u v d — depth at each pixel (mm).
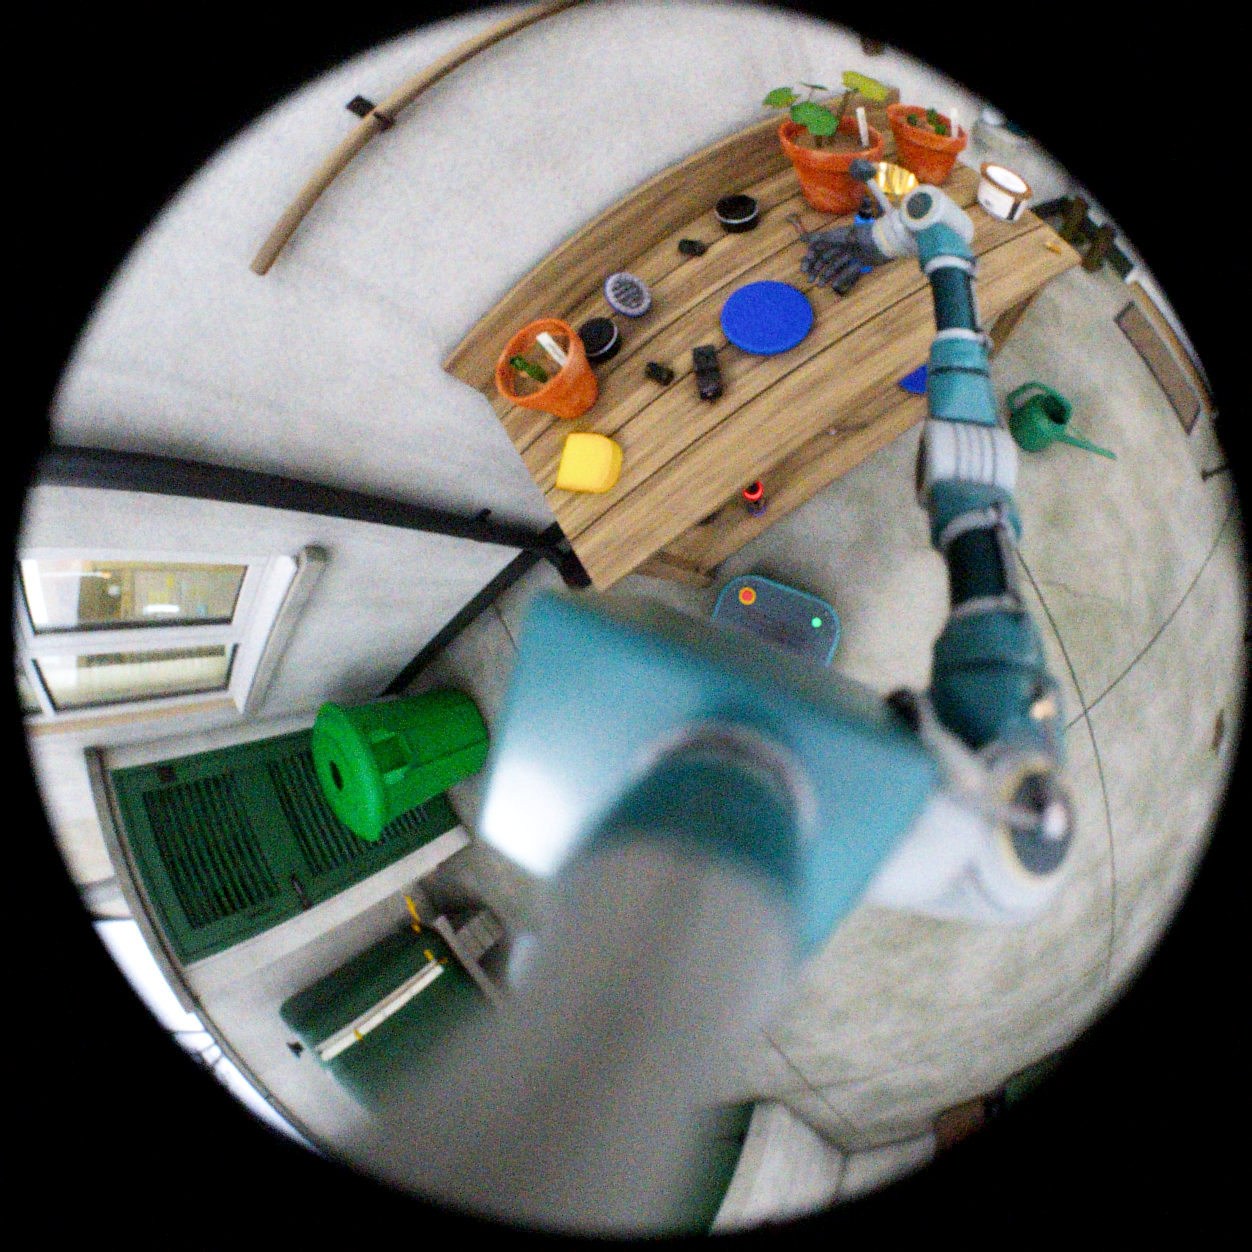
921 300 411
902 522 1142
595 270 585
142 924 363
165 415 304
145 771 727
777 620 1100
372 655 1540
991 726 154
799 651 1079
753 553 1352
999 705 155
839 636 1035
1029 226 271
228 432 432
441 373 652
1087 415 771
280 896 984
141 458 288
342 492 696
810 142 330
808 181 387
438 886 2159
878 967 1131
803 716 135
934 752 119
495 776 192
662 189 460
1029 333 834
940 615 1100
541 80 214
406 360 578
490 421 851
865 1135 925
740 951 52
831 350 481
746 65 226
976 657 186
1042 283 300
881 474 1161
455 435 825
